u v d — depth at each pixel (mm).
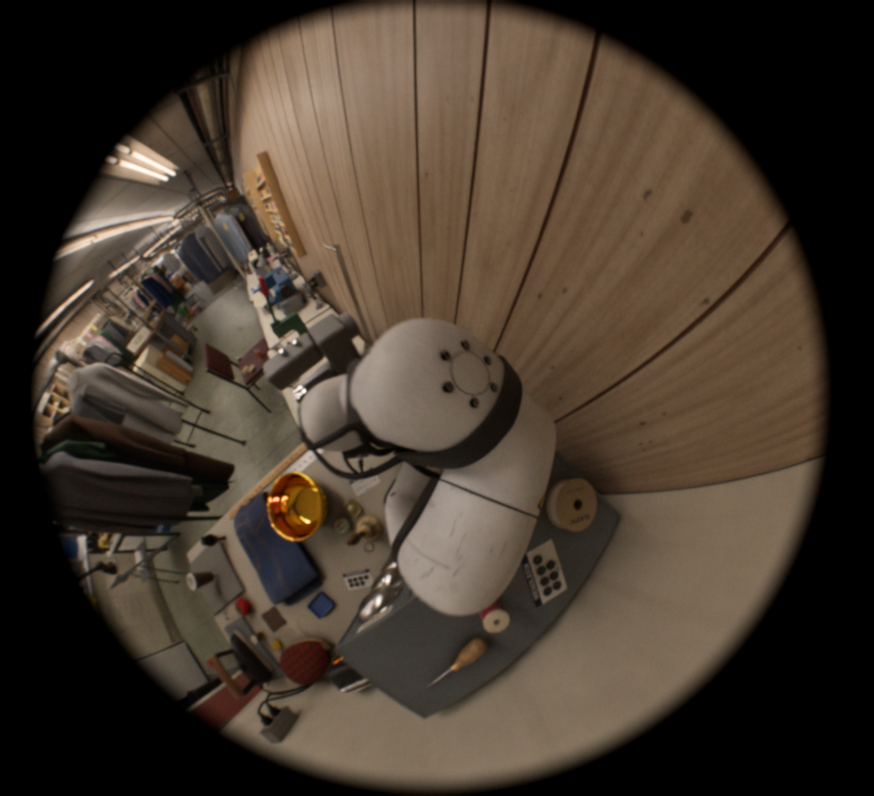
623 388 174
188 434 1371
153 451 355
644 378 145
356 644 126
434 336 82
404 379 77
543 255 161
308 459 548
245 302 2542
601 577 159
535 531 204
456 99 70
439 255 271
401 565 101
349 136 161
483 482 101
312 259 855
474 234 202
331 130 160
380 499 506
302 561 372
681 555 79
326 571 393
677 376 109
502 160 108
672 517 126
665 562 93
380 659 117
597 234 106
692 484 120
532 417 102
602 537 187
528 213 138
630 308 123
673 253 64
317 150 219
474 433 82
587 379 214
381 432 98
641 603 80
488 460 96
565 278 160
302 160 271
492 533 85
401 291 433
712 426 85
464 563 79
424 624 148
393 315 561
